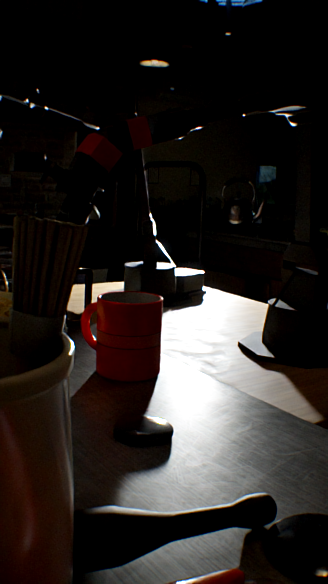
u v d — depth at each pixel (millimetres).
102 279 3483
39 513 227
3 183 3659
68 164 3917
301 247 928
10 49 3227
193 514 341
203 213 2701
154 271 1311
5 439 209
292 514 385
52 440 232
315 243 915
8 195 3707
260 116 8159
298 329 905
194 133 7555
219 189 7971
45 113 3442
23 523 219
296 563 318
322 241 2229
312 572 309
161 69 7078
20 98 1245
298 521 364
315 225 915
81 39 3476
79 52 3484
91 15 4999
